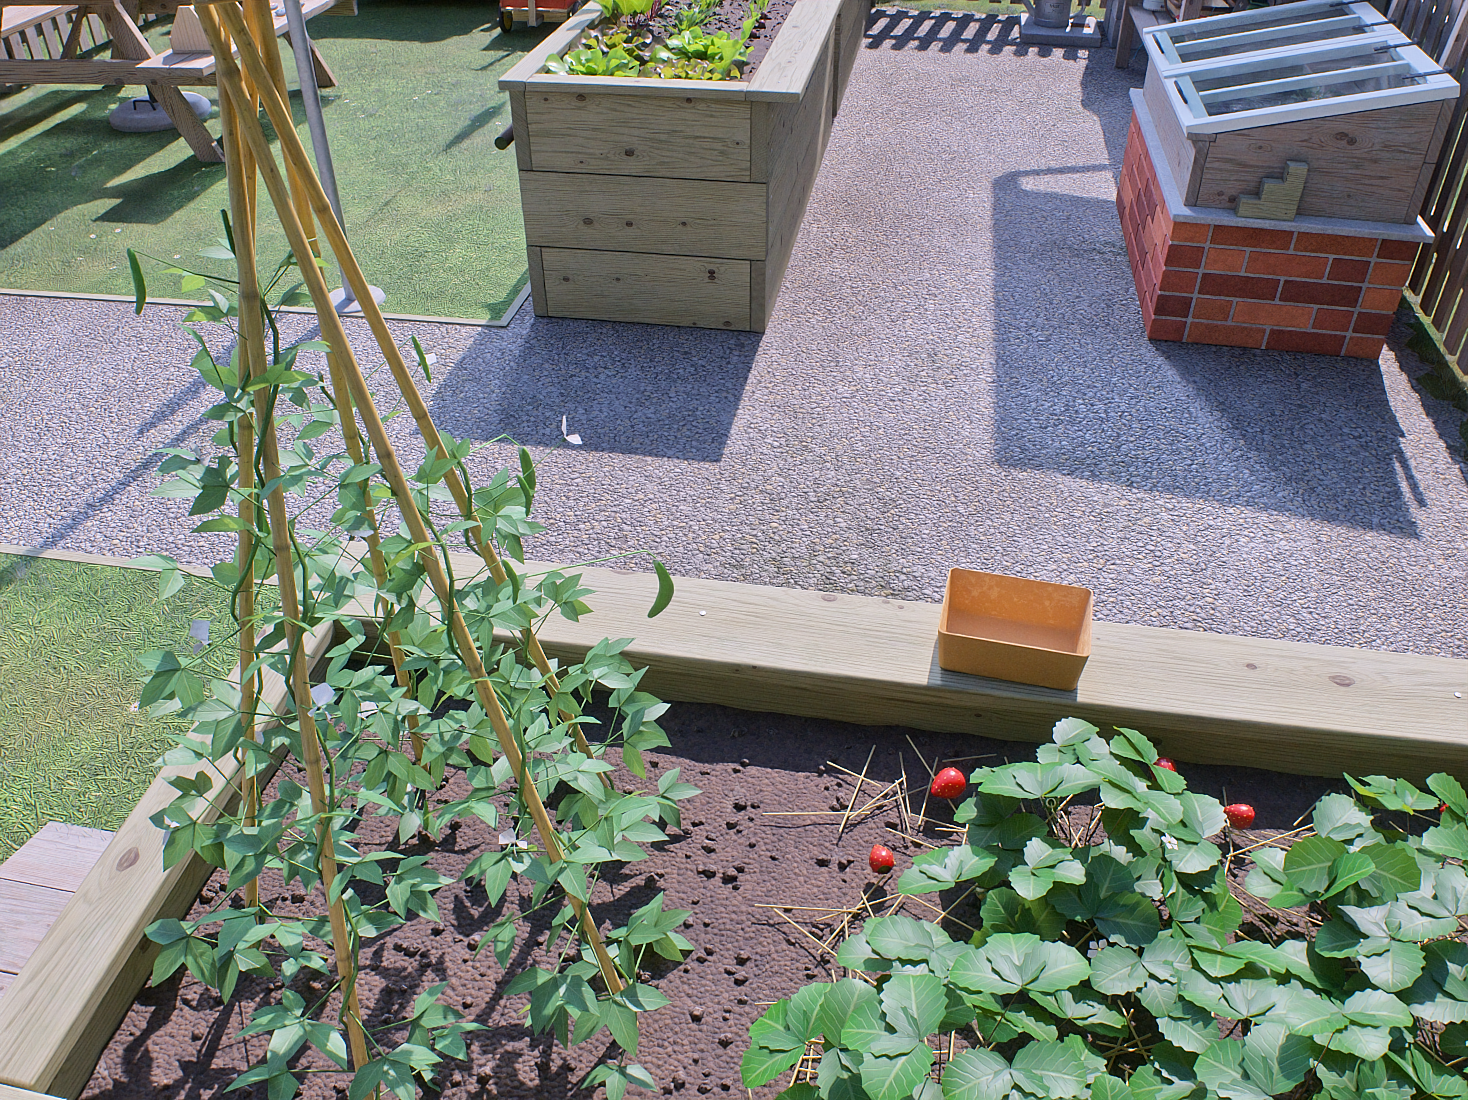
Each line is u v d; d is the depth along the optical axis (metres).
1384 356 3.296
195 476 0.717
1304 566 2.536
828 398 3.102
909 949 0.962
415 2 6.704
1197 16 4.035
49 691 2.234
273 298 3.595
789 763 1.280
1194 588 2.478
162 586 0.776
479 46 5.899
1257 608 2.426
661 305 3.388
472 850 1.188
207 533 2.644
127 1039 1.017
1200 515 2.686
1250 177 3.050
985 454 2.888
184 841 0.905
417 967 1.078
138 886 1.053
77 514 2.705
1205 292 3.246
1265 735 1.221
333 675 0.995
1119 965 0.960
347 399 0.821
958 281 3.669
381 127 4.891
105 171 4.537
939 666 1.282
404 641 1.155
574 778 1.047
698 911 1.128
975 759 1.281
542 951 1.096
